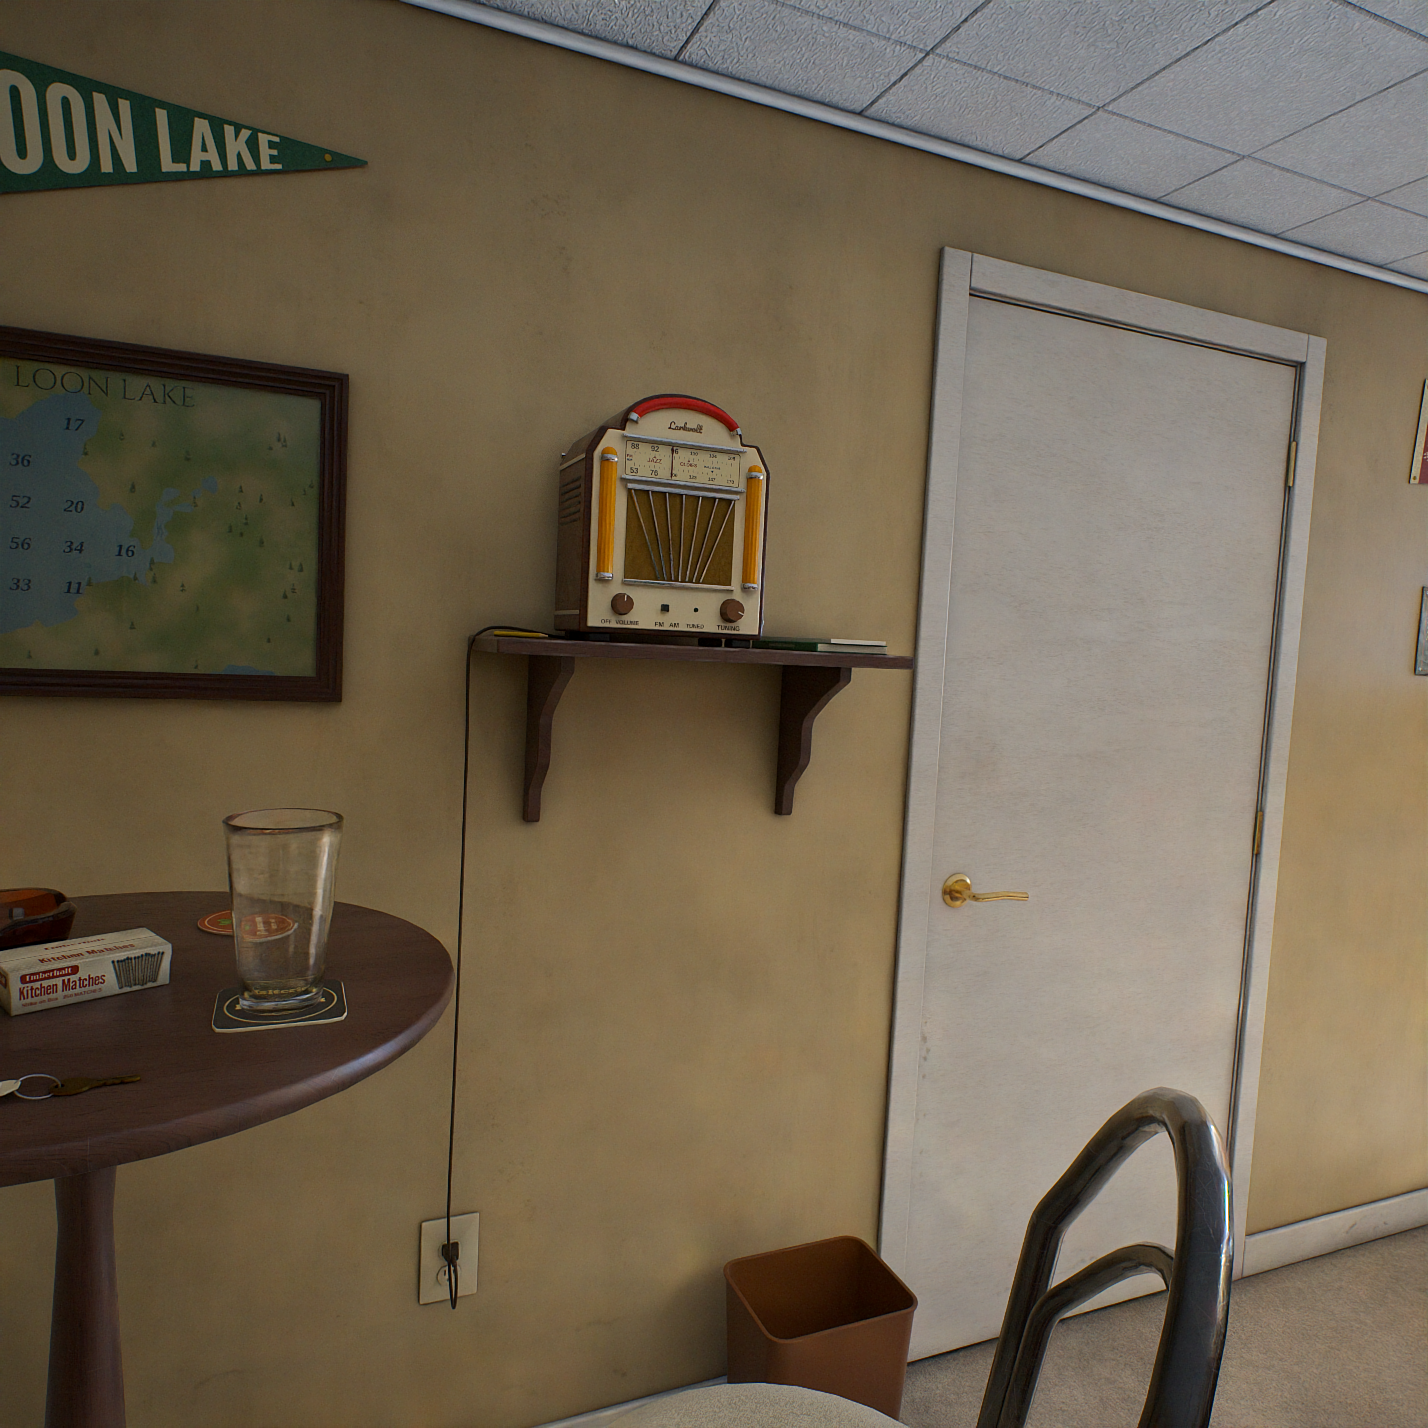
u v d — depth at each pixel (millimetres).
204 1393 1391
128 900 1073
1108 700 1931
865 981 1763
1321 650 2150
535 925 1519
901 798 1760
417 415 1389
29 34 1182
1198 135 1611
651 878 1587
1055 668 1873
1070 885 1934
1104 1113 2022
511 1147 1535
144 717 1291
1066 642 1878
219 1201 1377
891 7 1327
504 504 1446
